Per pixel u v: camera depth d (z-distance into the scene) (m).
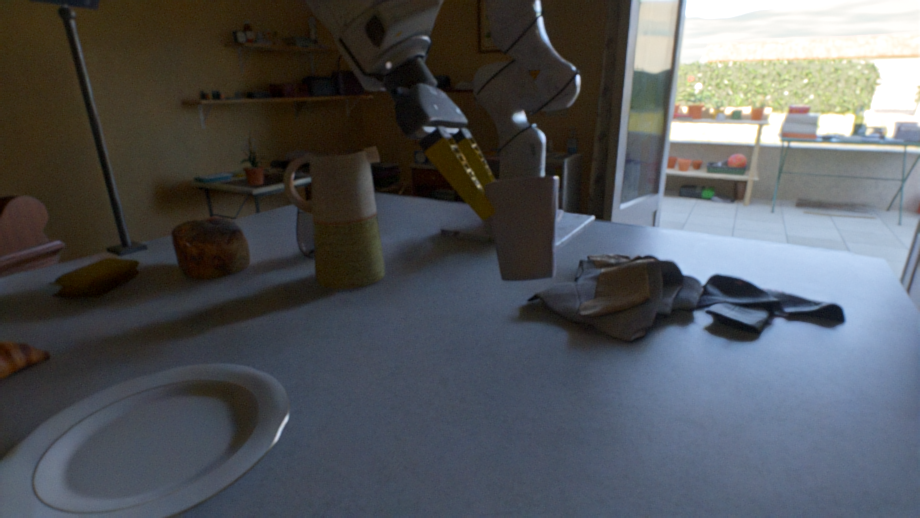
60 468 0.463
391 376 0.624
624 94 2.313
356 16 0.485
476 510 0.426
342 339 0.716
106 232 2.478
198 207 2.882
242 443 0.485
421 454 0.491
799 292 0.862
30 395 0.592
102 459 0.476
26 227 1.147
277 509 0.429
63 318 0.790
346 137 3.854
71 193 2.321
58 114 2.230
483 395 0.584
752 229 4.301
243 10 2.933
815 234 4.142
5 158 2.094
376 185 3.704
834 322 0.753
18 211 1.129
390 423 0.537
